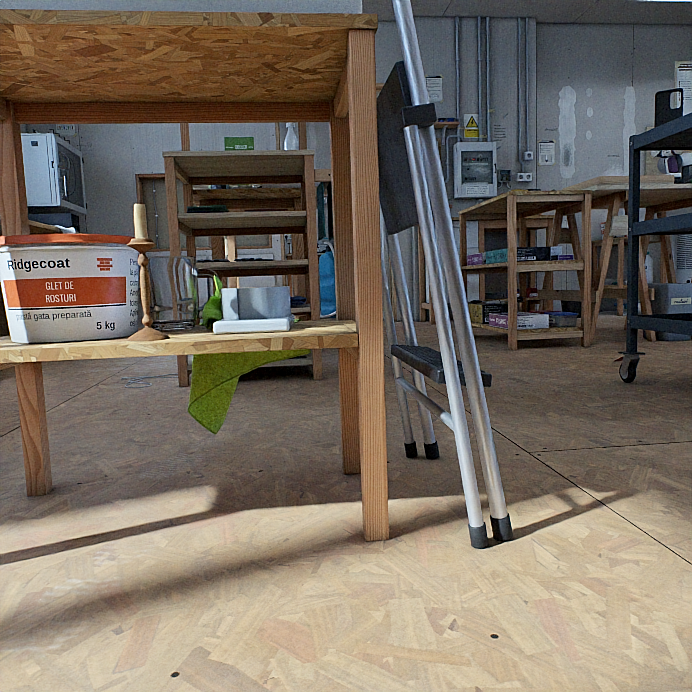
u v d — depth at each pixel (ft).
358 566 2.580
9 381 8.344
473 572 2.493
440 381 2.763
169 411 5.946
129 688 1.844
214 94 3.397
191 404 3.683
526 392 6.273
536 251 9.876
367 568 2.560
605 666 1.869
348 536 2.887
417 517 3.088
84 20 2.447
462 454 2.666
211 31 2.555
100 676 1.906
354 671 1.887
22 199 3.480
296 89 3.360
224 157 7.236
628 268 6.429
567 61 17.324
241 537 2.919
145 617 2.239
